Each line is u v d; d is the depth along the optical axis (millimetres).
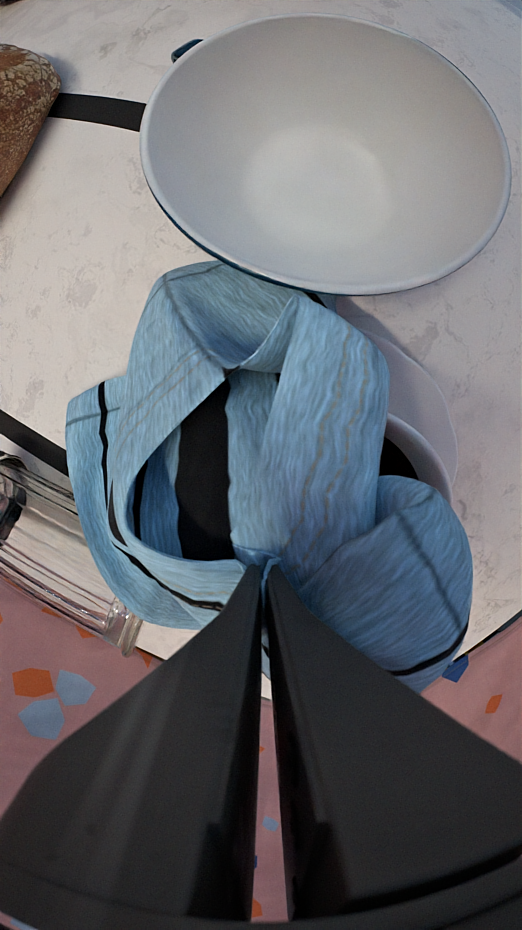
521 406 144
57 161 103
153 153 62
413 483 71
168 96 52
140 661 278
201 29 57
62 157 102
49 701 204
